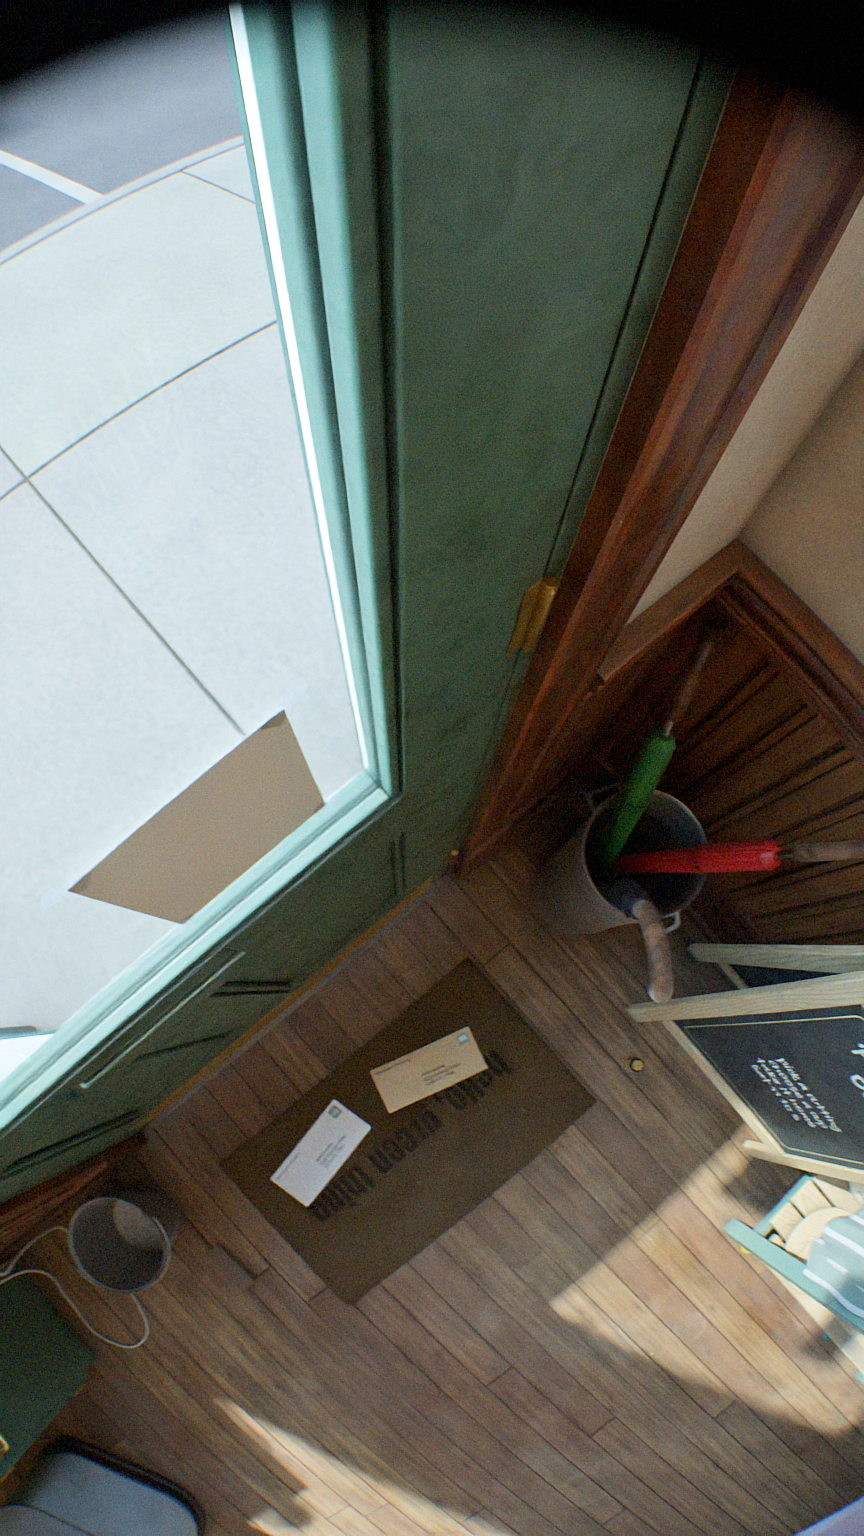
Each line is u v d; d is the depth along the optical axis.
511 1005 1.525
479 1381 1.357
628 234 0.167
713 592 0.714
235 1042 1.323
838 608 0.667
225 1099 1.489
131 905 0.419
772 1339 1.359
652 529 0.399
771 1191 1.431
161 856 0.393
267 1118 1.481
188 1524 1.194
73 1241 1.255
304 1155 1.453
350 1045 1.511
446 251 0.139
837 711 0.753
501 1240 1.425
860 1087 0.892
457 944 1.551
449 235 0.134
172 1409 1.338
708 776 1.143
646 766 0.967
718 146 0.141
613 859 1.218
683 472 0.346
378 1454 1.318
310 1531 1.268
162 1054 0.899
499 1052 1.495
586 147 0.125
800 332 0.317
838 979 0.792
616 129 0.122
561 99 0.106
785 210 0.166
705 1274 1.397
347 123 0.095
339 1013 1.524
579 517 0.360
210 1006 0.803
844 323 0.345
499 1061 1.490
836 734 0.785
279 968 1.013
